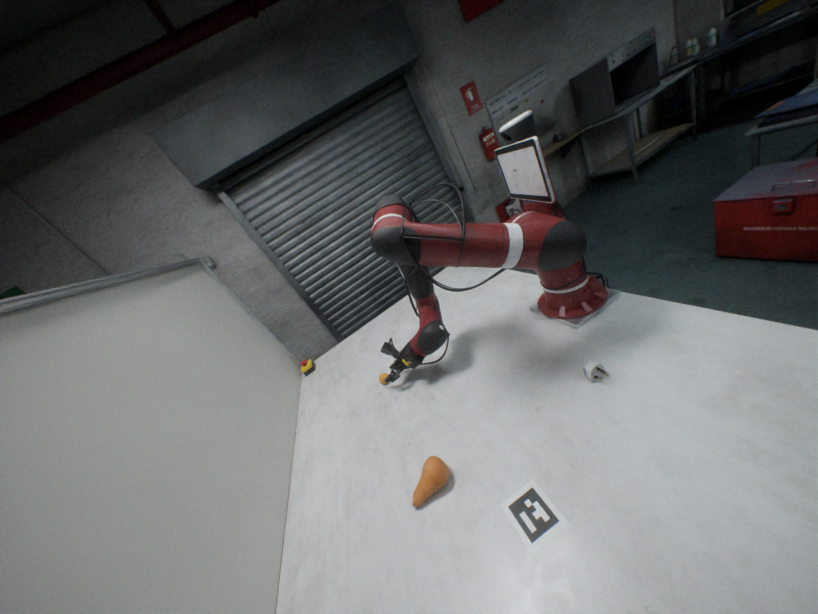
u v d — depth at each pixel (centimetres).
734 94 297.2
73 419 49.2
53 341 54.3
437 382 92.4
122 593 41.1
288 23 212.9
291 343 281.5
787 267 138.7
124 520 46.7
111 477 48.8
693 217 206.1
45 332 54.0
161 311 87.3
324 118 226.2
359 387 115.3
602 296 80.9
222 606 51.5
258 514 71.6
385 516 64.1
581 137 329.3
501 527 50.9
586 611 38.1
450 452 68.8
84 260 211.2
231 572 56.7
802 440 40.5
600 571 40.4
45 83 180.9
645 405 54.8
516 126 63.5
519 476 56.2
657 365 59.8
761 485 39.1
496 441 64.8
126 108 196.4
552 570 43.0
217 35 201.6
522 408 68.3
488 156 292.0
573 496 49.0
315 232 255.7
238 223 237.9
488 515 53.5
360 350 144.0
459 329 111.5
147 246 221.6
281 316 270.9
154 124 203.5
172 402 69.8
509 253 56.1
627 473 47.7
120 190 207.2
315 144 238.2
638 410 54.7
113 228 211.7
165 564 47.9
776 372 48.3
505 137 70.6
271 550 68.3
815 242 128.2
